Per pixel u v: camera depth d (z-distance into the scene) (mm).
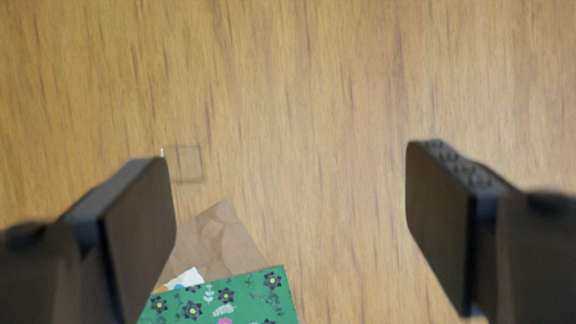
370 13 509
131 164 97
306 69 523
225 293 562
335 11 512
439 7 503
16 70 548
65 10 534
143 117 544
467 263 73
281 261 556
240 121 536
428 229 91
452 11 503
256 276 556
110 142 552
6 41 544
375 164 531
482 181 73
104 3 530
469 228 71
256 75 528
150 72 537
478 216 70
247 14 520
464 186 73
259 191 546
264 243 554
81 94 546
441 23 505
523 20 499
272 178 543
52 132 555
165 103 540
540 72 505
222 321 568
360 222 542
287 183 542
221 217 552
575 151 513
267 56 524
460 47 507
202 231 556
